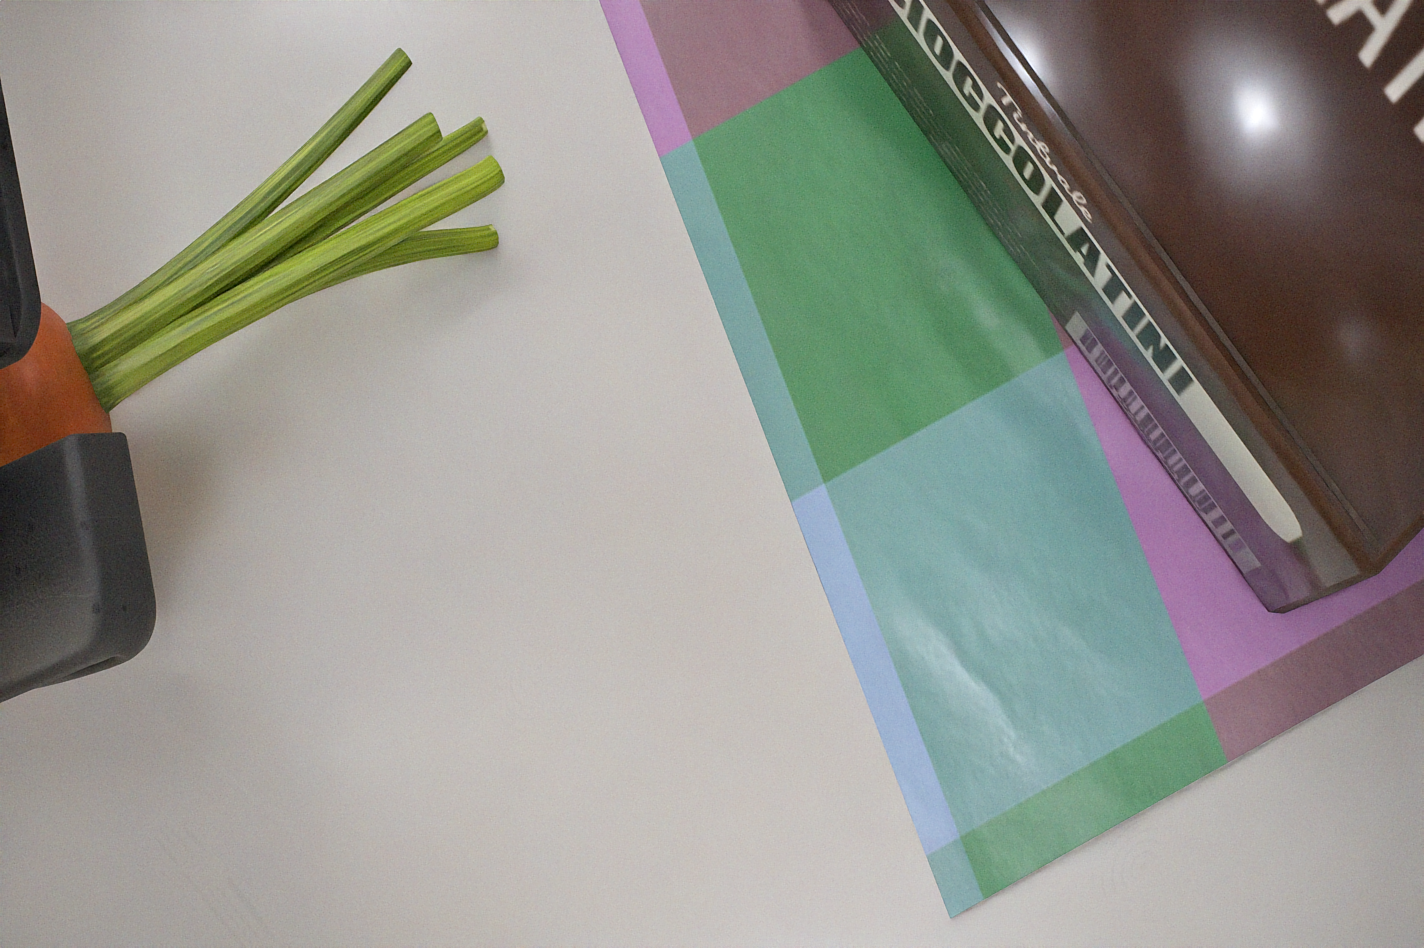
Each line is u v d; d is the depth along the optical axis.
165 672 0.411
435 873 0.409
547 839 0.409
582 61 0.421
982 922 0.409
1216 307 0.355
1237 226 0.356
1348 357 0.355
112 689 0.411
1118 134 0.357
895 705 0.410
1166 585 0.412
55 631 0.291
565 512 0.414
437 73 0.421
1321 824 0.411
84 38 0.421
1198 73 0.358
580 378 0.416
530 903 0.408
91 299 0.417
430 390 0.416
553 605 0.413
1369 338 0.355
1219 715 0.411
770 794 0.410
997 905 0.409
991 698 0.411
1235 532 0.398
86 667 0.300
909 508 0.413
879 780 0.411
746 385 0.415
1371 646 0.412
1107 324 0.389
